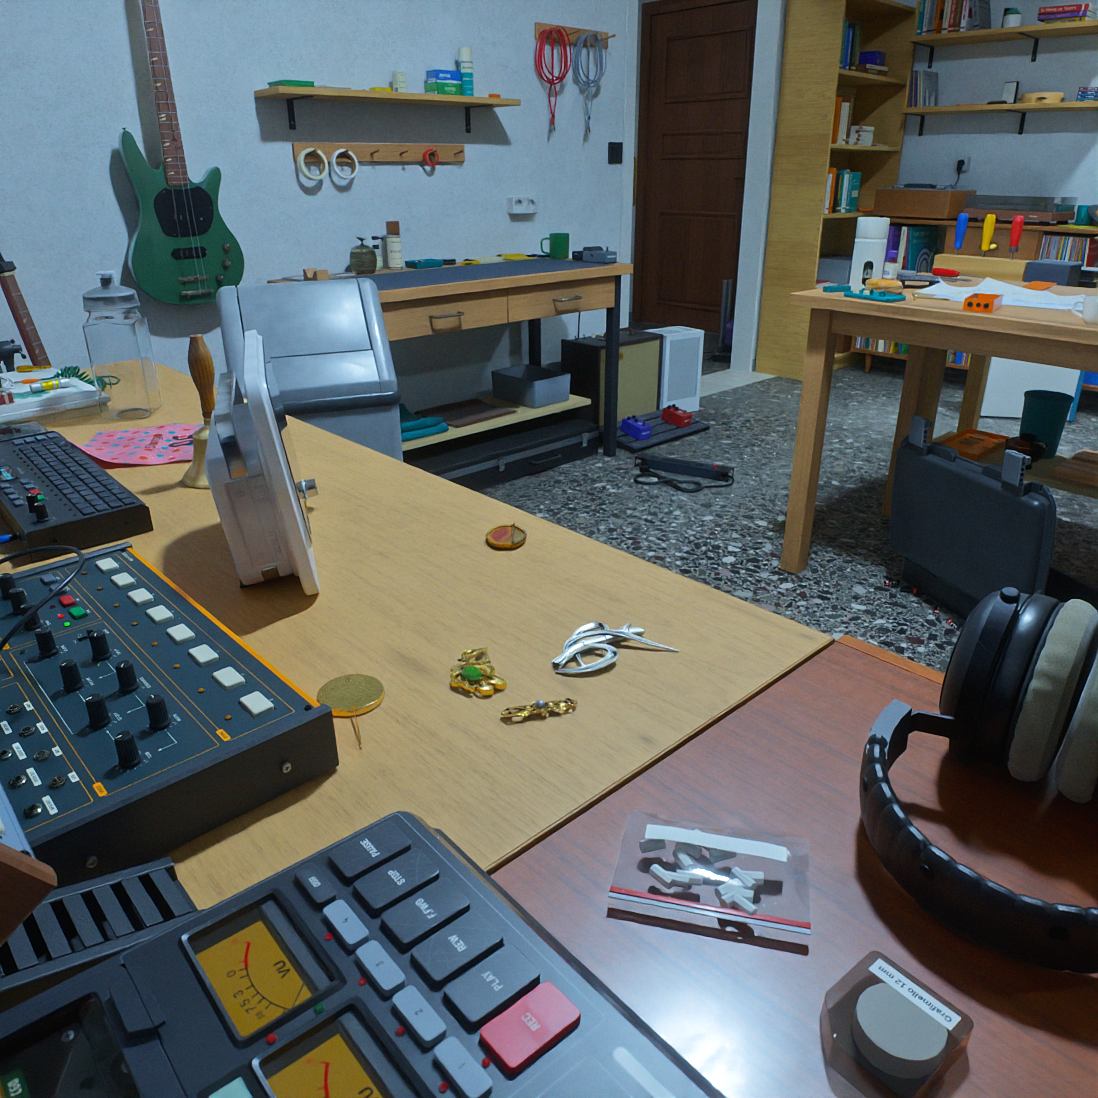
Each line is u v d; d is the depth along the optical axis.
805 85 4.120
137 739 0.437
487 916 0.288
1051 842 0.416
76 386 1.226
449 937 0.276
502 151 3.231
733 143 5.410
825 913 0.379
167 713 0.447
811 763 0.477
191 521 0.820
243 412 0.738
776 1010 0.334
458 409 3.265
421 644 0.603
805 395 2.214
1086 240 3.773
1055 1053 0.313
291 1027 0.249
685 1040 0.323
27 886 0.261
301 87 2.476
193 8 2.359
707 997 0.341
